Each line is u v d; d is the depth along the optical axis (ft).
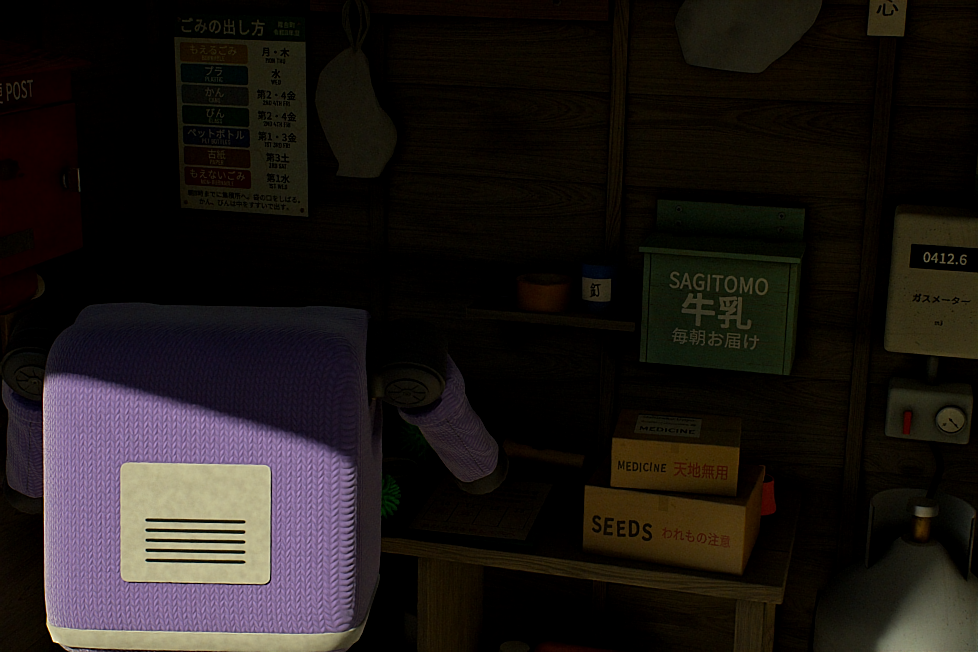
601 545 7.583
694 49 7.948
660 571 7.435
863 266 8.206
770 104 8.169
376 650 9.002
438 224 8.863
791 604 8.838
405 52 8.655
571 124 8.496
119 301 9.155
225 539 5.971
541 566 7.603
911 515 8.144
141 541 5.973
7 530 8.165
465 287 8.921
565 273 8.733
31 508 7.199
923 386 8.109
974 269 7.694
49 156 7.185
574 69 8.404
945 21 7.814
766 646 8.665
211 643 6.023
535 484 8.525
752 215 8.266
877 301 8.272
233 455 5.951
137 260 9.351
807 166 8.182
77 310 8.687
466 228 8.820
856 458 8.483
